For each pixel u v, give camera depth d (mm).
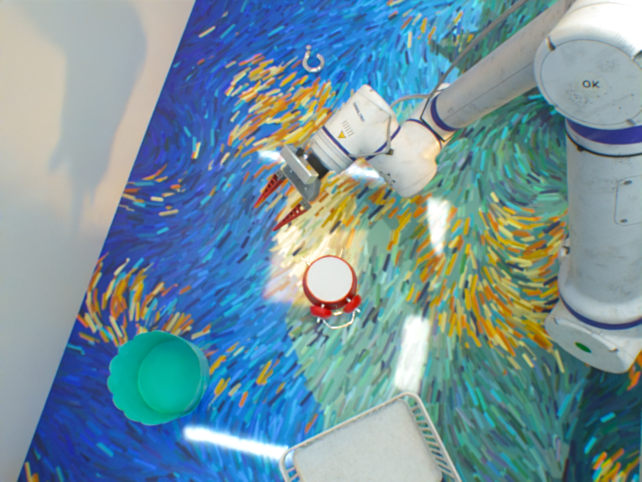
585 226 636
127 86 1124
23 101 813
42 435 1044
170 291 1132
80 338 1105
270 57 1317
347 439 1026
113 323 1113
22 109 814
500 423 1031
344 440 1025
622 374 1054
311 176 928
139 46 1138
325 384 1063
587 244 663
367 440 1024
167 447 1032
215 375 1074
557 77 455
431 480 998
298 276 1136
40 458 1031
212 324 1107
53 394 1069
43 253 951
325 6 1364
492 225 1162
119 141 1142
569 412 1034
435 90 942
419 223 1167
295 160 942
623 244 626
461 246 1148
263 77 1299
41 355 1014
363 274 1134
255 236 1167
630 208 567
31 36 799
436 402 1046
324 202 1189
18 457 1007
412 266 1137
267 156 1229
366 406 1047
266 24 1350
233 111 1270
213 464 1020
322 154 960
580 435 1020
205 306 1120
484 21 1337
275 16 1358
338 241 1159
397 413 1039
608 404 1036
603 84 426
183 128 1259
